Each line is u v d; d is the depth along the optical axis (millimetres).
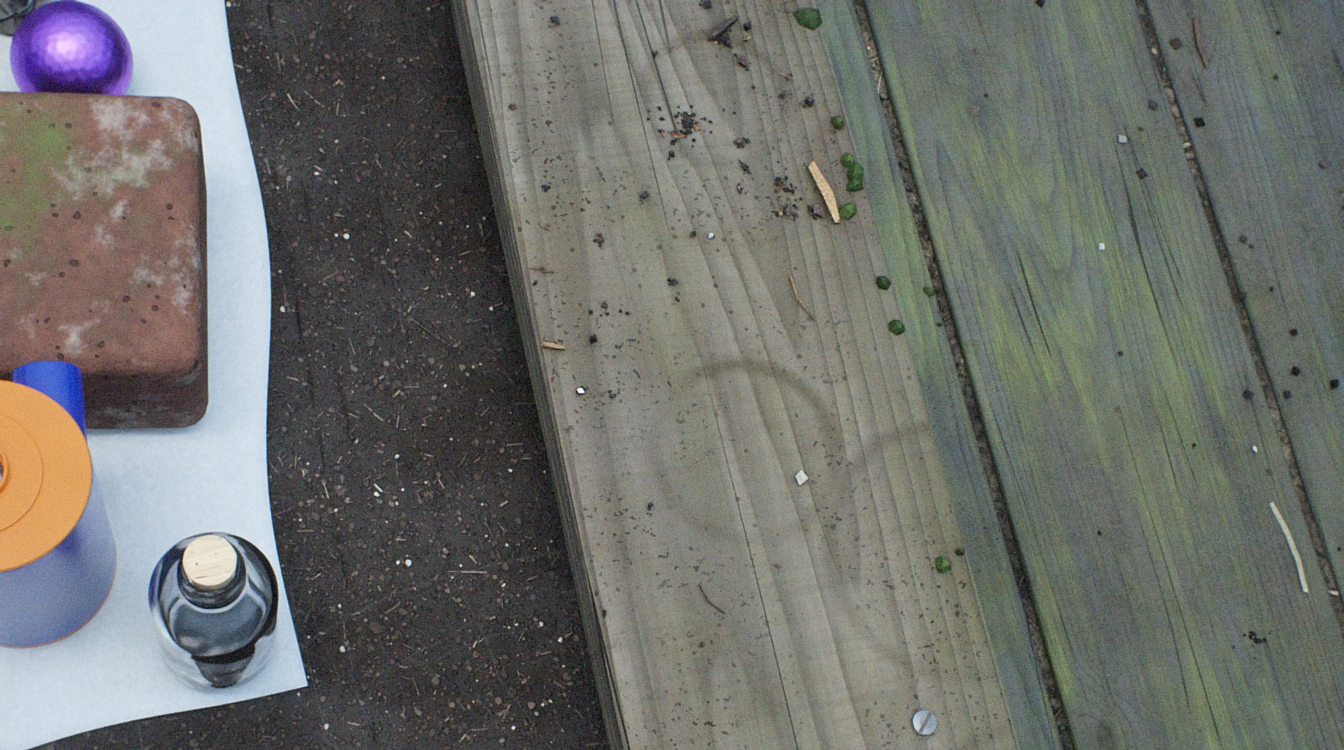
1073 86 1454
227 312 680
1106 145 1442
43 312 600
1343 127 1489
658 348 630
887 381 642
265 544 655
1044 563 1323
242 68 714
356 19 729
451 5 683
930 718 605
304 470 669
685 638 600
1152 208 1432
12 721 621
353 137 713
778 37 677
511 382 694
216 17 716
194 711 636
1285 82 1493
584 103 655
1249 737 1309
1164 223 1430
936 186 1403
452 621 661
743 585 610
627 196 646
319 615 654
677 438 622
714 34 670
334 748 641
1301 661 1335
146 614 640
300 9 727
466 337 696
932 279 1384
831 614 612
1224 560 1349
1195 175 1456
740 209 653
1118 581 1329
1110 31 1477
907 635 614
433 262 704
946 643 616
